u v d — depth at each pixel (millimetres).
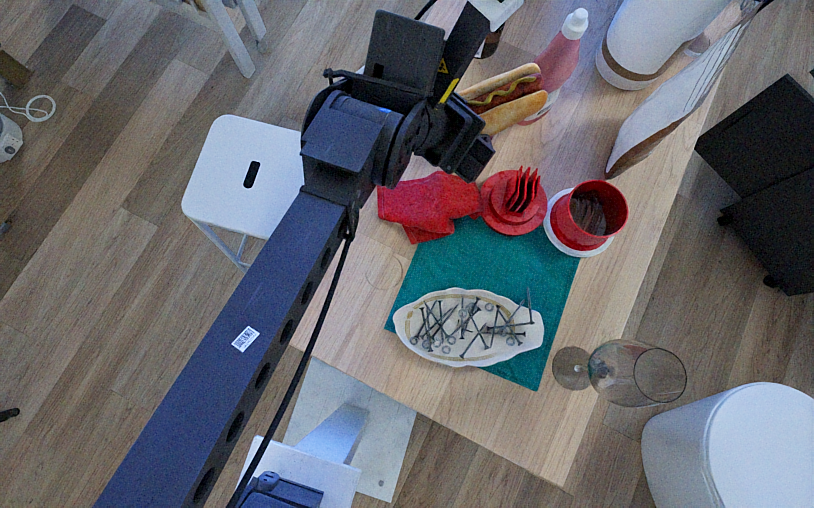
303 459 645
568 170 738
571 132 753
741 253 1622
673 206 1660
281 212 956
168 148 1688
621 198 658
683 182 1682
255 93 1745
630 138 650
